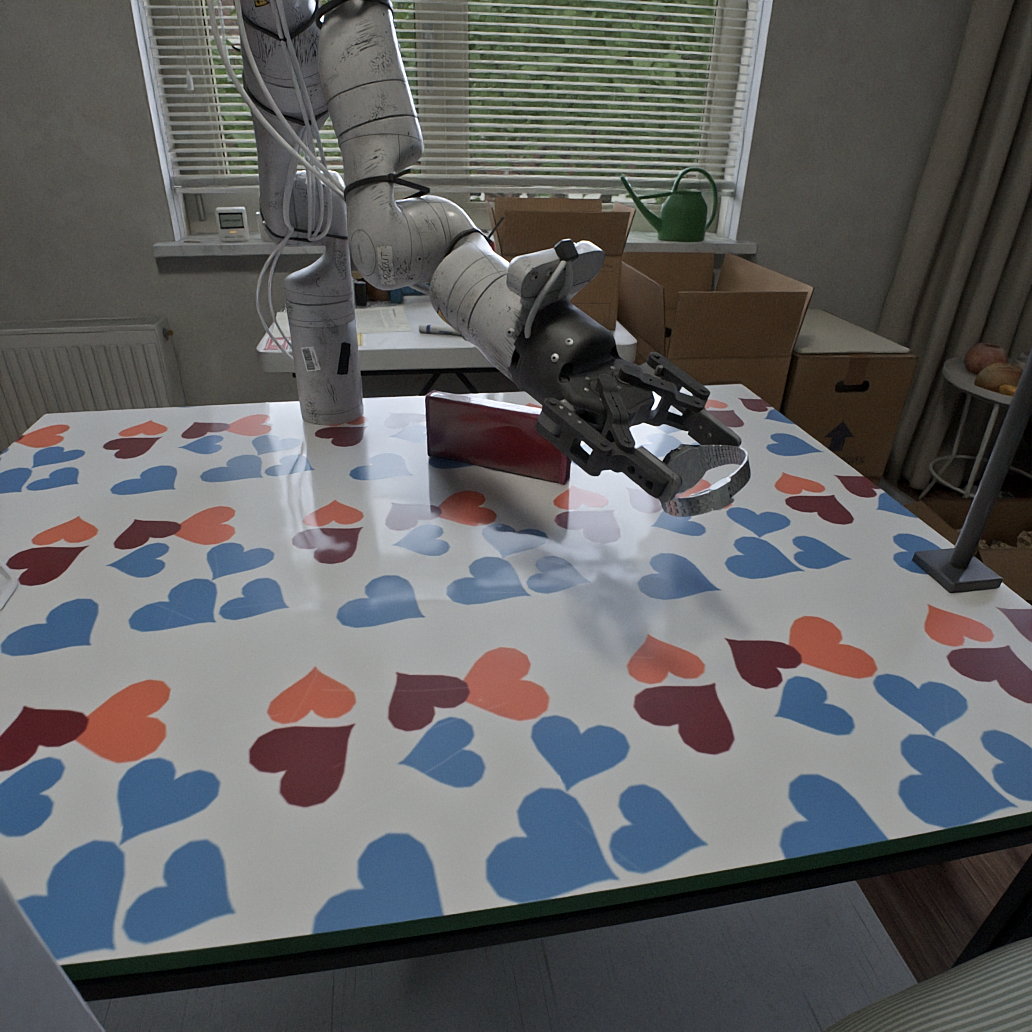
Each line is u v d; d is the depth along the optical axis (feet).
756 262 6.719
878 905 3.678
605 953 2.733
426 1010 2.533
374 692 1.724
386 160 1.763
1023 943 1.291
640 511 2.560
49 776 1.468
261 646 1.863
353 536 2.364
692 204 6.214
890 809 1.447
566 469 2.756
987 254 6.585
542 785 1.492
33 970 0.702
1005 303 6.859
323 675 1.772
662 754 1.573
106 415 3.270
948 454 7.778
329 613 1.995
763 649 1.897
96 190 5.602
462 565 2.226
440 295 1.778
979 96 5.853
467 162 6.445
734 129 6.429
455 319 1.780
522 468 2.761
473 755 1.560
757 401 3.619
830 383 5.397
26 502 2.519
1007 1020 1.136
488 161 6.109
